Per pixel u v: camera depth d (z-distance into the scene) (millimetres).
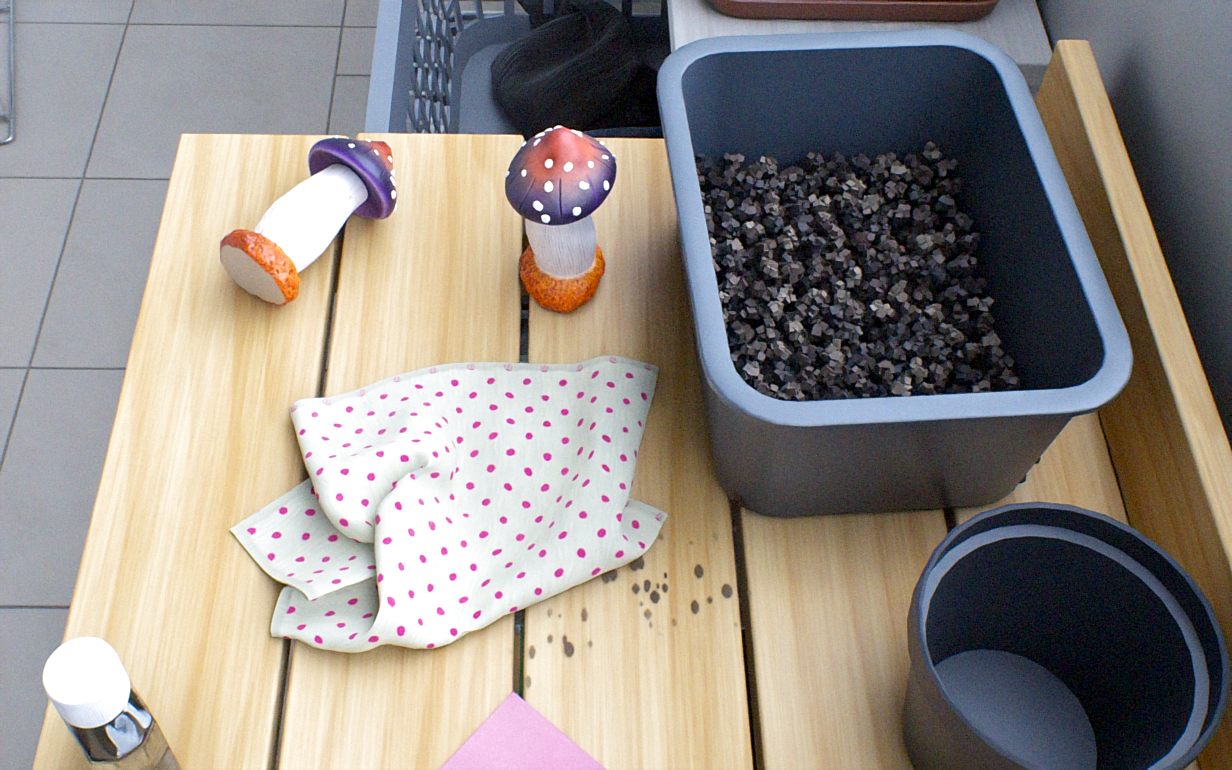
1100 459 633
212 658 565
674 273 695
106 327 1668
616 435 618
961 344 643
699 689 561
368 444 612
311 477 596
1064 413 527
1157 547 500
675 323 676
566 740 547
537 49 1327
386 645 570
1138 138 692
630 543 588
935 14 807
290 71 1948
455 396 644
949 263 654
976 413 525
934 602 514
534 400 644
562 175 615
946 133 686
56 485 1533
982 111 660
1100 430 643
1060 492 622
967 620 551
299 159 738
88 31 1991
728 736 550
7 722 1368
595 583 589
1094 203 653
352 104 1911
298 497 610
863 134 691
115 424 634
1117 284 626
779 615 582
